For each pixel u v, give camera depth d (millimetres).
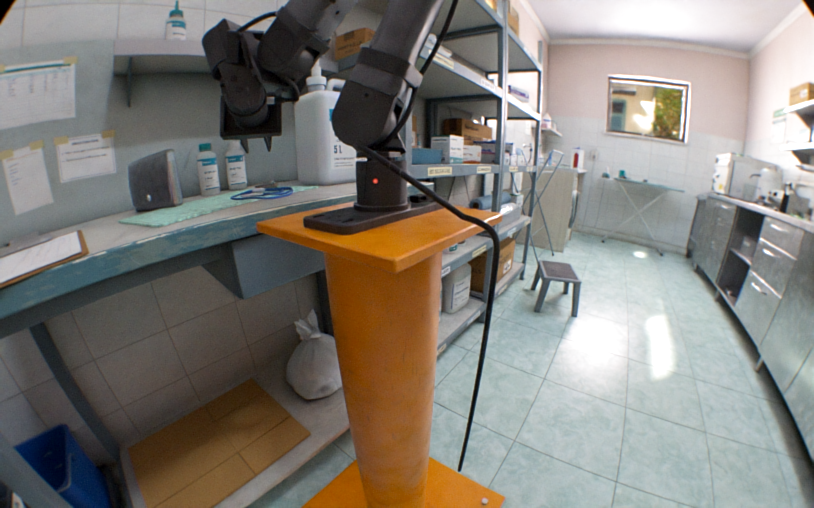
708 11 1344
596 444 861
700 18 1503
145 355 675
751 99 1783
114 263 244
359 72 265
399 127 306
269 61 279
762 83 1495
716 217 1921
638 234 3316
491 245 1476
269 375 974
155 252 284
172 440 639
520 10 2248
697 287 2064
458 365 1341
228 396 842
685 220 2851
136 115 513
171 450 607
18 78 241
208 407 784
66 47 306
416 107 1418
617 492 669
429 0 229
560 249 2923
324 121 627
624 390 1090
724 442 700
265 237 419
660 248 3159
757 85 1601
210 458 616
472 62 1696
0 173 272
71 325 485
